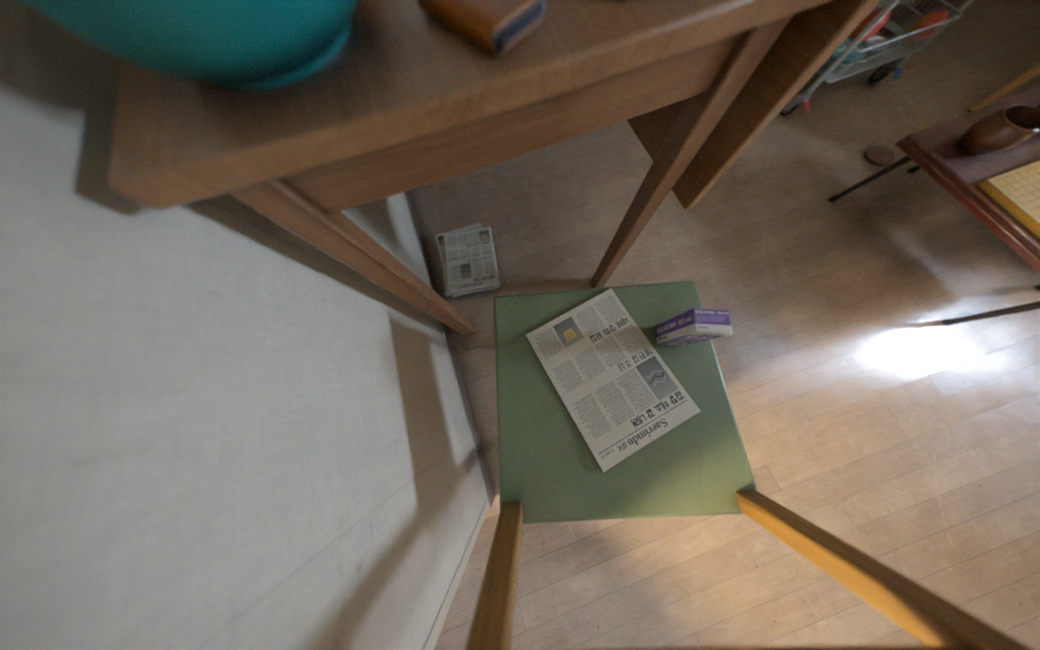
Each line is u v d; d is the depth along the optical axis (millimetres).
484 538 715
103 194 188
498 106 199
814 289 876
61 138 180
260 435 224
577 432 379
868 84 1117
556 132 280
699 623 647
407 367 514
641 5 198
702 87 295
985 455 723
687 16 193
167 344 189
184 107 187
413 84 186
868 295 861
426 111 186
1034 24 1161
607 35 191
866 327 832
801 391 786
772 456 741
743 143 362
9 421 129
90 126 196
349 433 315
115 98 217
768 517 303
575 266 943
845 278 882
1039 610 633
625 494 354
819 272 892
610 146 1097
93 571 135
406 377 496
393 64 192
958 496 699
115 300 174
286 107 184
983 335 811
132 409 164
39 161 167
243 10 139
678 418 374
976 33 1164
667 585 669
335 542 254
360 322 417
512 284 934
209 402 199
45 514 129
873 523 690
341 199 266
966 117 745
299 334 297
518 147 280
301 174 232
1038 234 634
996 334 810
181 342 197
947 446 732
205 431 192
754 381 800
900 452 732
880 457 730
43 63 186
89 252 172
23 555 121
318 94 187
